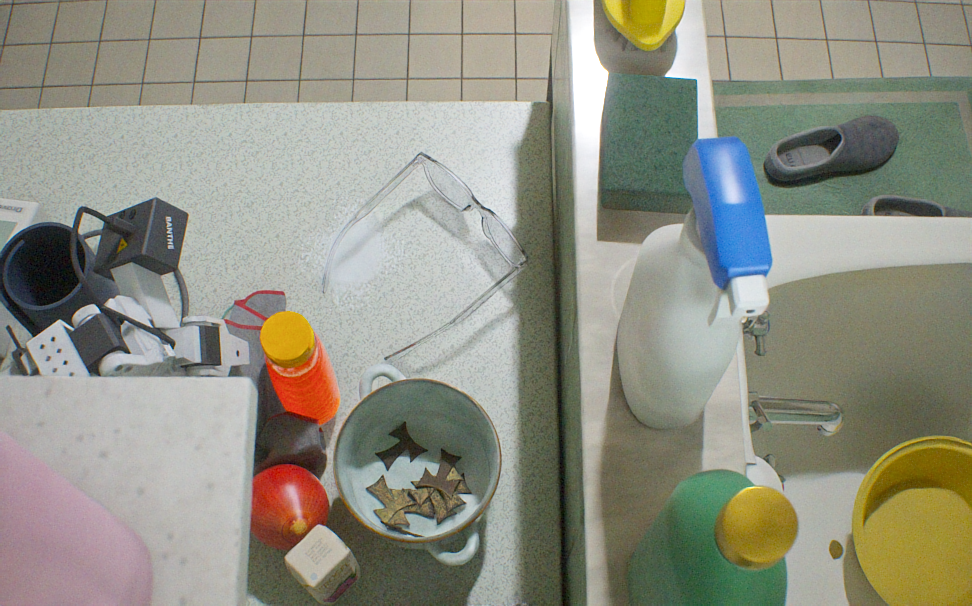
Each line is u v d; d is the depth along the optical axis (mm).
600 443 768
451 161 1128
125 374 779
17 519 295
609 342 794
